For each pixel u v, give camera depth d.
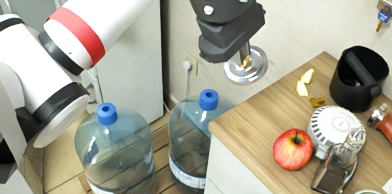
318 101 0.714
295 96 0.733
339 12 0.770
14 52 0.304
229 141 0.648
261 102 0.717
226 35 0.480
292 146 0.567
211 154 0.749
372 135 0.666
